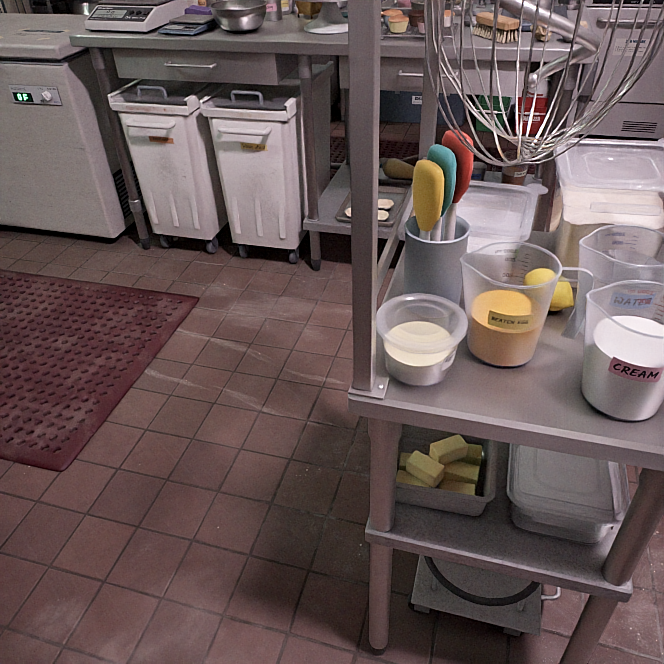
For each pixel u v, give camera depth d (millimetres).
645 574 1418
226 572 1461
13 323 2294
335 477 1676
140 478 1697
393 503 965
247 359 2096
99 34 2144
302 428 1828
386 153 3516
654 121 3435
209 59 2091
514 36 1835
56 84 2329
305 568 1463
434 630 1334
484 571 1340
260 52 2004
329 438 1792
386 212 2370
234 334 2212
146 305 2358
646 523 812
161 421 1872
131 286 2498
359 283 687
